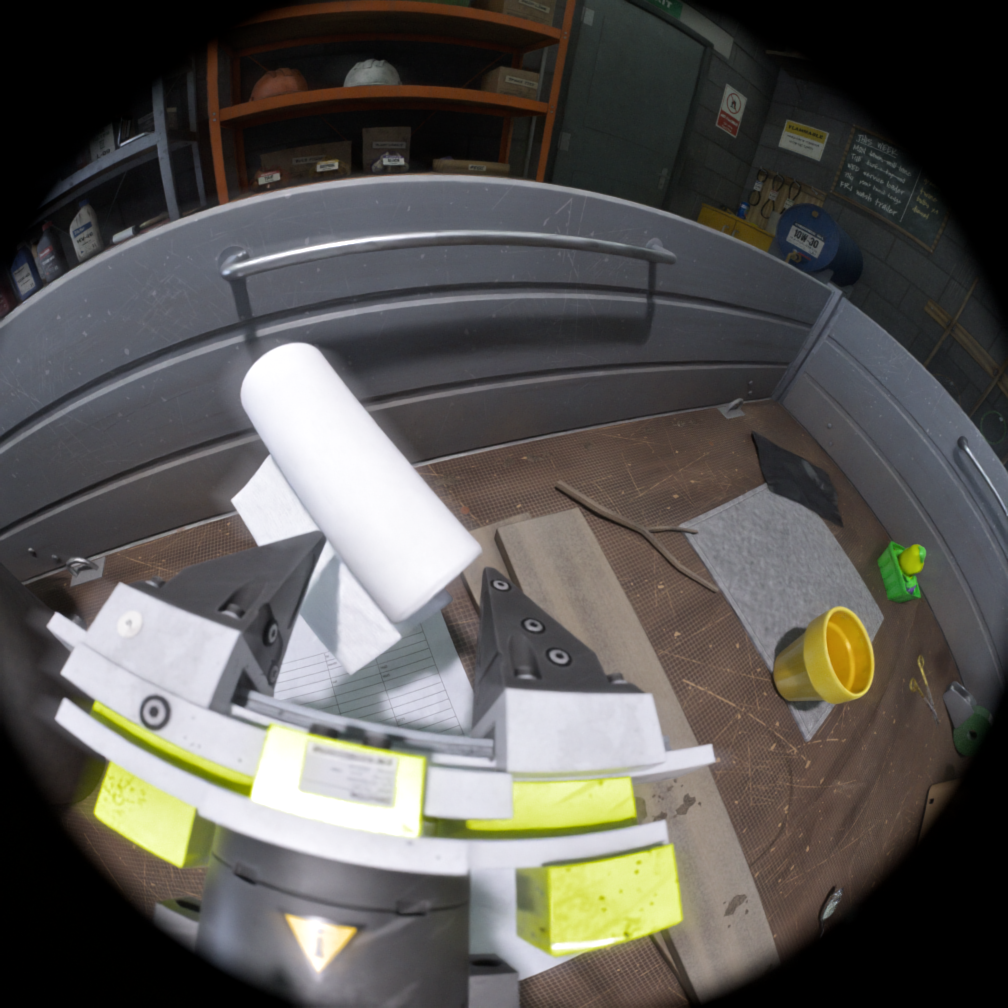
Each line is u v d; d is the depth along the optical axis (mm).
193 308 190
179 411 245
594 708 78
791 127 950
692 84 908
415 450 426
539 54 767
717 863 165
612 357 426
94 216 452
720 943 108
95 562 282
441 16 444
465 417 416
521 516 387
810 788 225
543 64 806
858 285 1182
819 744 257
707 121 1121
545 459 474
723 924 122
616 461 489
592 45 732
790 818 207
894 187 624
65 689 140
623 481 467
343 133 885
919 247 693
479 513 410
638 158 1328
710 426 583
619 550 401
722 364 533
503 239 222
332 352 283
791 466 538
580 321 362
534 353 377
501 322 329
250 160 800
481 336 334
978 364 619
